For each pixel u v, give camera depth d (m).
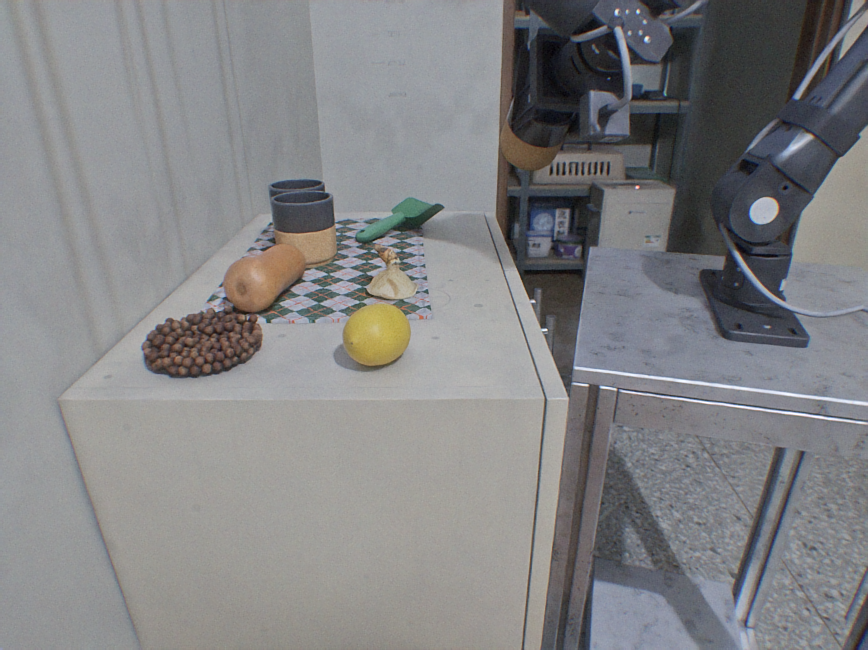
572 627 0.641
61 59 0.484
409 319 0.605
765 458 1.606
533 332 0.576
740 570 0.967
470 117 1.593
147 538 0.536
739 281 0.595
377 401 0.467
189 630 0.588
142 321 0.613
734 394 0.479
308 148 1.474
